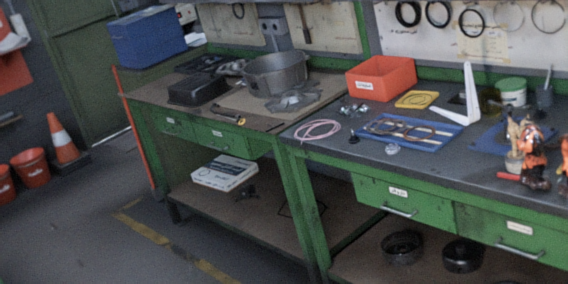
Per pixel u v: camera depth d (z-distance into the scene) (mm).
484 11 2181
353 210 3036
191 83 3084
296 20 2994
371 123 2269
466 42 2298
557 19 1990
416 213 2024
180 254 3490
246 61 3423
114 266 3553
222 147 2869
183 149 3840
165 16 3645
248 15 3278
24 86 5016
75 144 5373
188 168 3887
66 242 3969
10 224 4437
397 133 2145
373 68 2665
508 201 1681
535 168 1604
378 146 2116
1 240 4237
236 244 3438
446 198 1887
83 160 5095
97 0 5331
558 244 1638
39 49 5044
